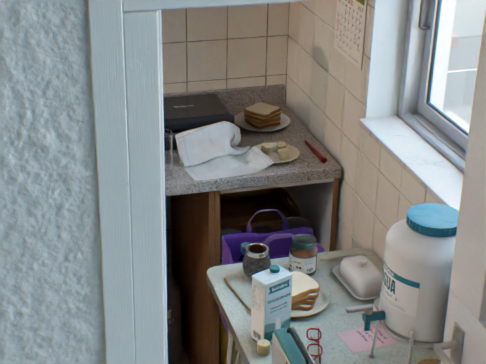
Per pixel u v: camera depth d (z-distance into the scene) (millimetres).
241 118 3478
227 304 2681
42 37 646
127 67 666
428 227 2173
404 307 2234
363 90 2939
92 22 646
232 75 3583
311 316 2635
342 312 2656
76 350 757
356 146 3046
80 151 688
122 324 753
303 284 2671
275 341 2369
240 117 3481
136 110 681
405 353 2495
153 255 734
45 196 695
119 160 693
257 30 3536
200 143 3143
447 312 2172
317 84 3325
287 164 3157
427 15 2813
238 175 3073
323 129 3313
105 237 717
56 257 718
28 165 682
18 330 735
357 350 2500
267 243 2891
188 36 3473
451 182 2544
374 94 2916
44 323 739
